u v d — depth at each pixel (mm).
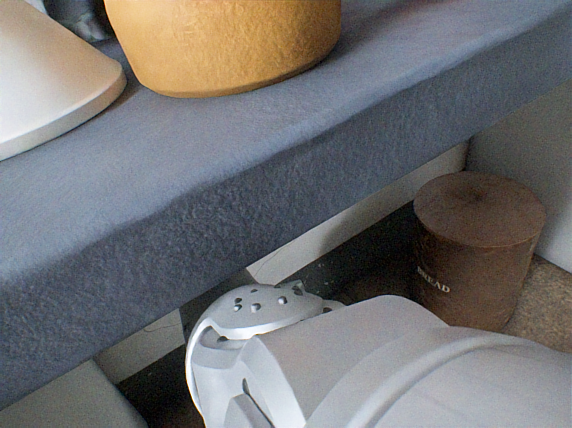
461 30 177
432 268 883
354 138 148
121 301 125
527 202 823
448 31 179
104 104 177
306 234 948
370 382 52
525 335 937
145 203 115
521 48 179
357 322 82
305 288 1053
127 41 164
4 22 158
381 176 167
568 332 924
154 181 120
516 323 965
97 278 116
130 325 131
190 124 149
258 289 144
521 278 852
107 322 126
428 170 1104
